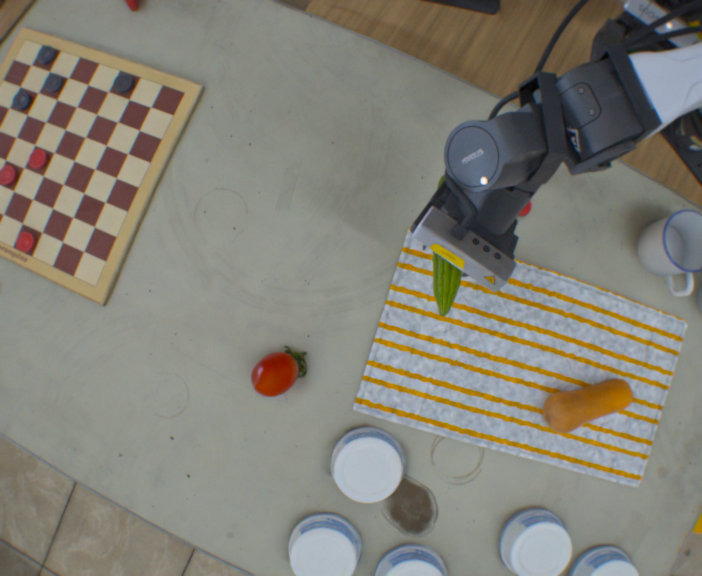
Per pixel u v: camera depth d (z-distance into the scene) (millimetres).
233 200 781
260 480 754
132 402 761
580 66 414
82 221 769
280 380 700
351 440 716
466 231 451
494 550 748
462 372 762
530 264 772
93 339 767
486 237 483
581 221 781
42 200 771
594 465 753
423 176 785
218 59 797
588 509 752
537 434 756
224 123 789
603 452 754
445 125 790
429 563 702
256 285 773
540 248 778
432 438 759
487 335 765
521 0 843
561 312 768
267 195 782
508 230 539
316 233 778
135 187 772
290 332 769
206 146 787
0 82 784
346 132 789
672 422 761
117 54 798
